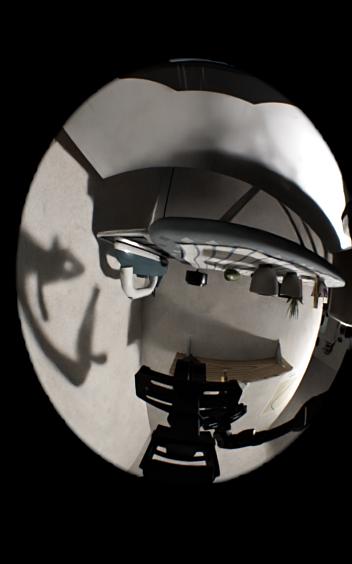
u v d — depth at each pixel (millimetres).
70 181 107
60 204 100
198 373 132
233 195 581
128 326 485
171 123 80
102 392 222
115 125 57
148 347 614
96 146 75
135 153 124
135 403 450
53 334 88
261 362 462
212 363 507
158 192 648
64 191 99
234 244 152
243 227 143
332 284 154
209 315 570
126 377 420
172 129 90
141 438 348
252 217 557
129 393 415
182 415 65
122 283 281
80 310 213
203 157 135
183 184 636
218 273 575
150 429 570
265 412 411
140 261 319
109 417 185
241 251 168
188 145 117
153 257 368
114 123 53
